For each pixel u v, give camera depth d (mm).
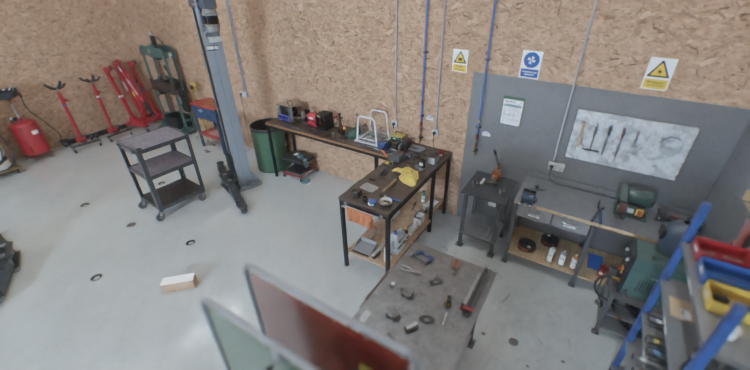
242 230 4651
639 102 3274
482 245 4421
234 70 6072
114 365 3041
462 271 2863
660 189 3502
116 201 5219
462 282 2761
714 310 1750
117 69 7153
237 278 3920
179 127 7270
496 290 3793
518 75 3724
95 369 3009
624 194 3312
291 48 5184
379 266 4100
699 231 3278
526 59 3611
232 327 1441
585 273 3775
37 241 4435
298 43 5074
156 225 4729
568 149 3772
